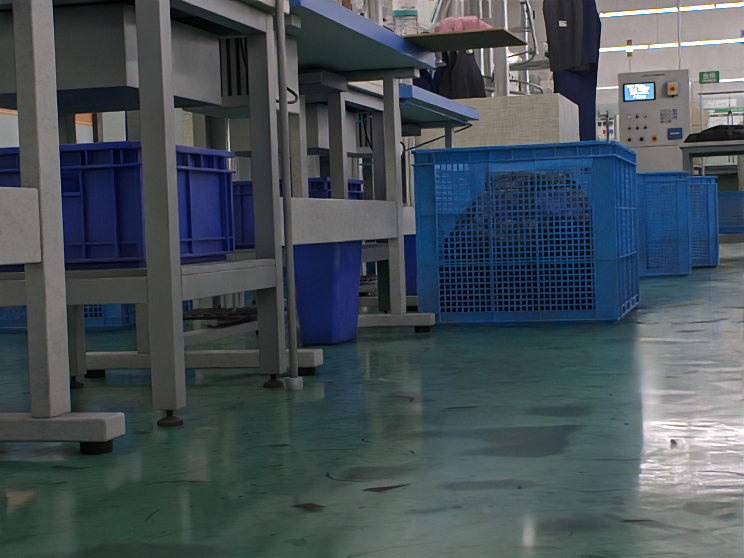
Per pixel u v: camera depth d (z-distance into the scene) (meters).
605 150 3.830
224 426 2.116
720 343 3.186
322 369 2.917
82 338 2.733
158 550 1.303
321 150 4.201
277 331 2.602
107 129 8.385
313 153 4.352
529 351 3.154
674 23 17.478
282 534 1.351
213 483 1.639
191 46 2.460
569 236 3.920
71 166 2.219
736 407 2.125
